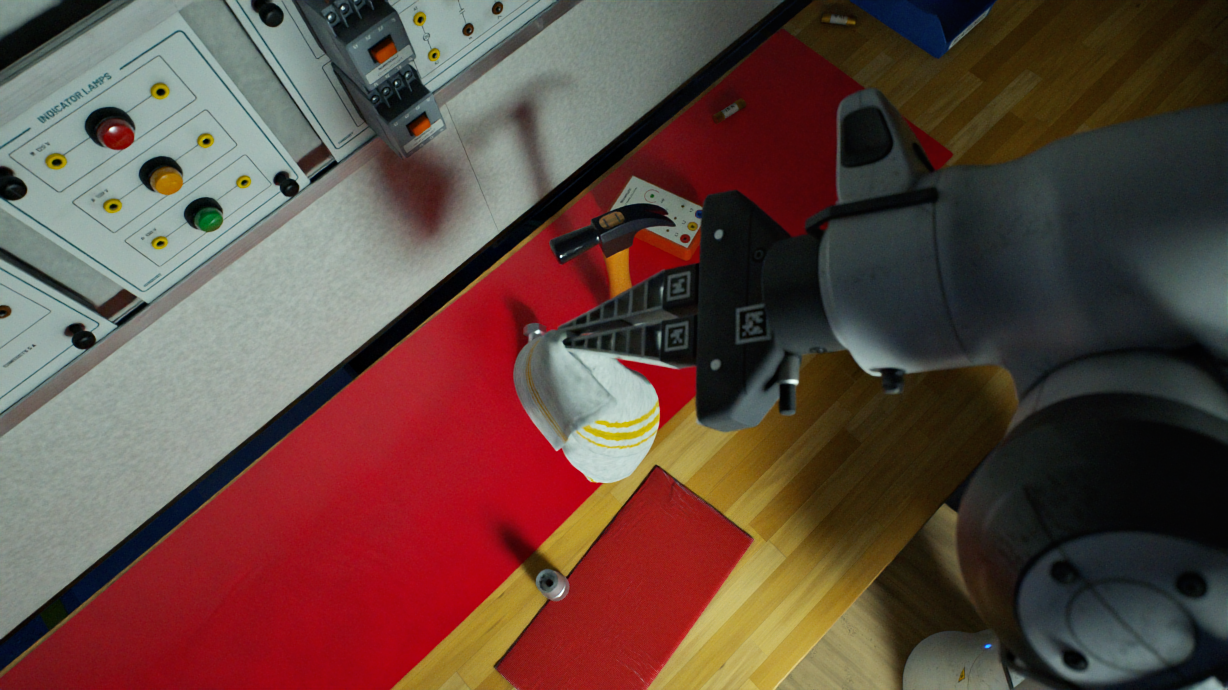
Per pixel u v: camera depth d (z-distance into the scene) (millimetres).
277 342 845
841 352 947
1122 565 208
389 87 592
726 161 1063
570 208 1050
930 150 1049
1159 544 203
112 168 532
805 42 1135
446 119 790
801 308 347
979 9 1133
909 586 991
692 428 922
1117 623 211
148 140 536
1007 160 1037
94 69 478
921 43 1112
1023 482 233
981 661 787
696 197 1044
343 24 519
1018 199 283
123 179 543
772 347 363
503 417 941
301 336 868
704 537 869
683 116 1097
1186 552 200
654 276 431
